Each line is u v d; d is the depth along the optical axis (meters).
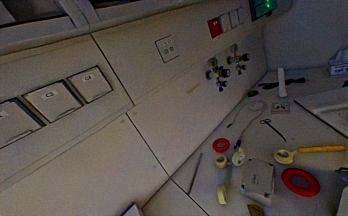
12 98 0.198
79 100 0.245
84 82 0.241
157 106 0.548
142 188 0.543
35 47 0.208
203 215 0.444
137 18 0.292
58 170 0.377
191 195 0.515
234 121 0.785
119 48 0.278
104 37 0.259
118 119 0.461
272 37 1.021
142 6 0.263
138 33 0.298
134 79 0.303
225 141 0.657
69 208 0.402
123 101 0.294
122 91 0.290
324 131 0.527
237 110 0.865
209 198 0.480
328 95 0.657
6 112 0.191
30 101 0.204
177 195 0.537
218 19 0.442
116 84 0.281
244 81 0.948
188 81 0.634
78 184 0.409
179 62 0.374
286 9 0.818
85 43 0.242
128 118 0.481
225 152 0.624
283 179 0.427
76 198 0.410
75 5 0.207
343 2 0.731
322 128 0.540
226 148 0.623
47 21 0.191
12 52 0.197
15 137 0.197
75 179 0.403
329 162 0.436
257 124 0.693
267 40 1.054
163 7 0.299
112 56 0.271
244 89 0.959
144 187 0.548
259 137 0.619
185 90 0.629
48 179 0.366
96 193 0.441
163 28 0.334
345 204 0.298
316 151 0.477
